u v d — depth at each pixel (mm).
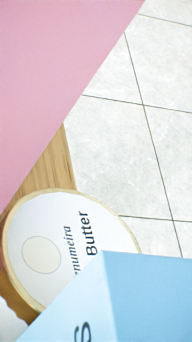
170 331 199
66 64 240
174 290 207
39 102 254
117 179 1618
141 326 196
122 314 195
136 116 1753
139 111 1767
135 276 204
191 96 1880
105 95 1747
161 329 198
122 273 202
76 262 336
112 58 1830
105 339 194
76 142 1626
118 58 1840
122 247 352
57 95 253
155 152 1714
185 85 1894
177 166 1720
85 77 248
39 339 231
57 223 343
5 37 224
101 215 357
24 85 244
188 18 2062
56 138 441
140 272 205
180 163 1730
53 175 425
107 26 229
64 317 217
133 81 1816
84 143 1634
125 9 225
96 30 230
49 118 263
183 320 203
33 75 241
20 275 319
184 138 1783
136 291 201
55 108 259
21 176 290
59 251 335
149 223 1588
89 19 225
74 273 332
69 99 256
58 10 219
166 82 1868
